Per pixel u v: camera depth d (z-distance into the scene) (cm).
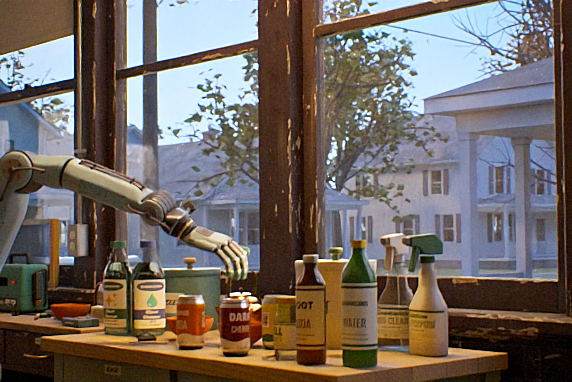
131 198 266.6
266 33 315.5
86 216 388.7
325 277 250.9
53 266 398.9
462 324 251.3
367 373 209.6
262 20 316.9
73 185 271.3
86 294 376.2
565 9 239.0
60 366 287.2
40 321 343.1
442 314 233.7
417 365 219.7
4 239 275.9
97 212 385.4
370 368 214.3
